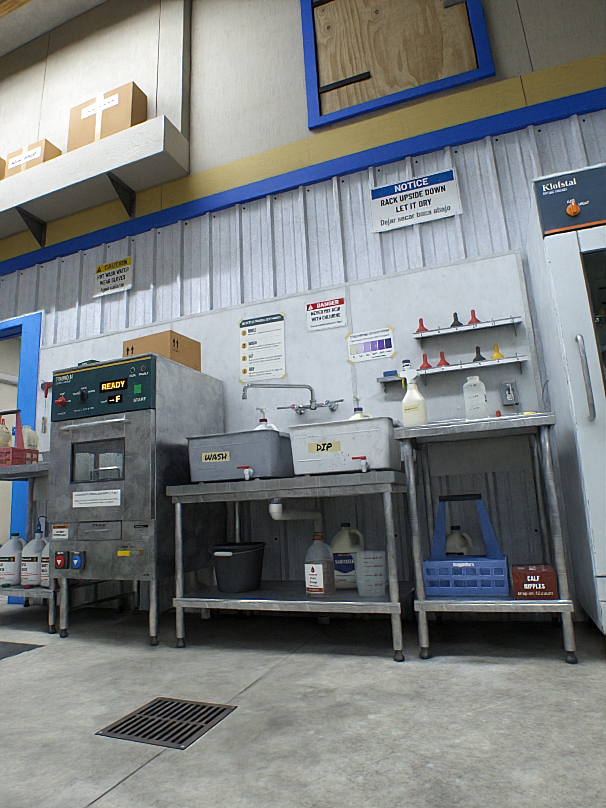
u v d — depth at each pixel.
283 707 1.505
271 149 3.305
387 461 2.130
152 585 2.315
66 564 2.446
